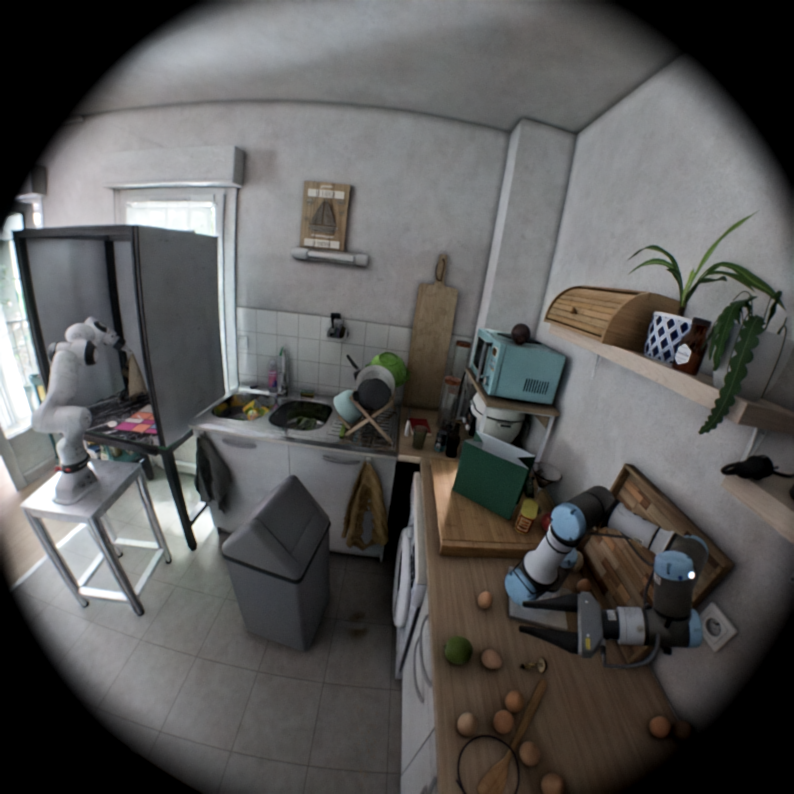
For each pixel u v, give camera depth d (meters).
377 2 0.699
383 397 1.505
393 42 0.887
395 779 0.868
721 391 0.401
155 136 1.378
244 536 1.003
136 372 1.594
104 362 1.610
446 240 1.684
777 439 0.436
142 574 1.410
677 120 0.672
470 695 0.559
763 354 0.363
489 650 0.627
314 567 1.216
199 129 1.389
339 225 1.623
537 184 1.391
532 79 0.966
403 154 1.499
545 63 0.857
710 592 0.509
